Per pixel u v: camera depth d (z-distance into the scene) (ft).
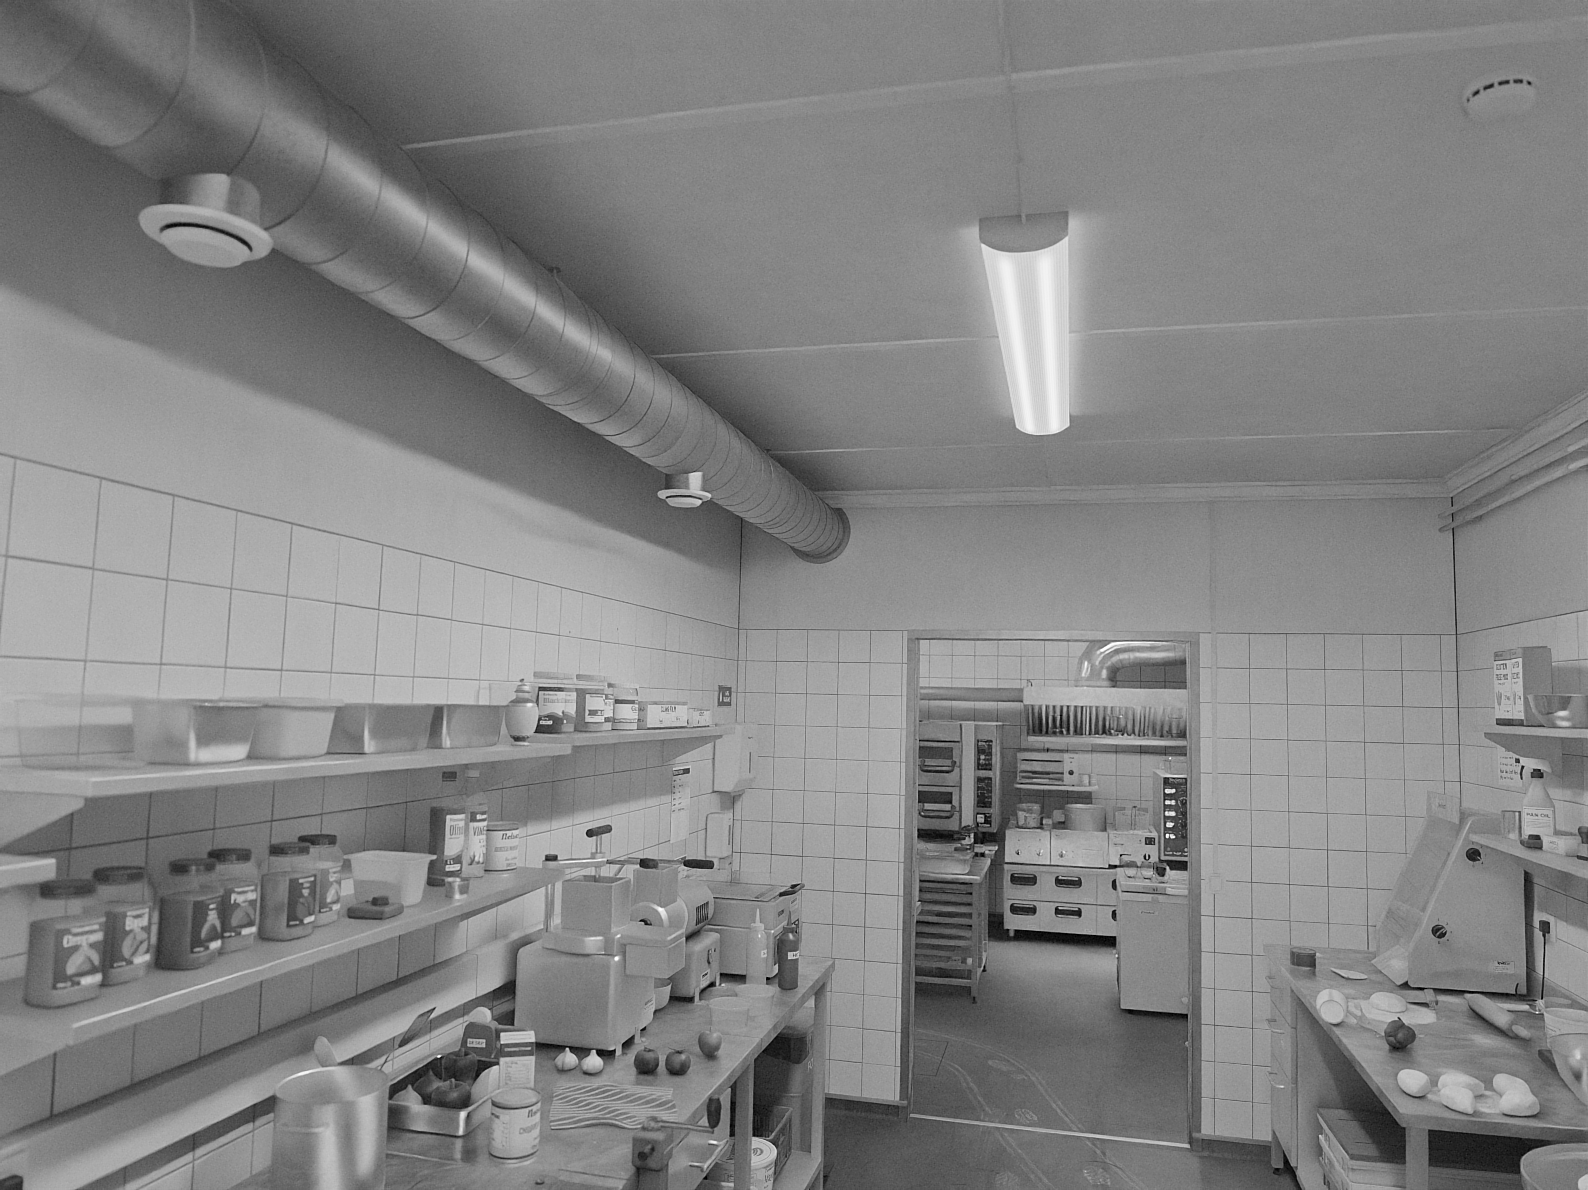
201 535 6.341
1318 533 14.844
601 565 11.857
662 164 6.439
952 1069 17.648
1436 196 6.546
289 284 7.074
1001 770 29.628
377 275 5.767
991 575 15.883
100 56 3.918
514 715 8.511
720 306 8.770
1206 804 14.841
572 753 11.137
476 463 9.347
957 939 23.360
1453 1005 11.307
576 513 11.253
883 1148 14.425
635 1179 6.930
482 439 9.441
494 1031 8.681
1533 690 10.562
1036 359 9.247
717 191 6.770
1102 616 15.441
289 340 7.079
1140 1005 20.963
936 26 5.046
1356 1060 9.535
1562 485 11.178
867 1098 15.549
